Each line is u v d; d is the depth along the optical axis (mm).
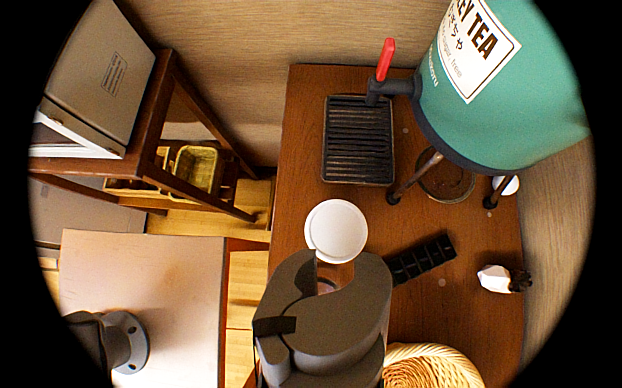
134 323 346
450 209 413
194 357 342
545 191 358
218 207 800
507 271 355
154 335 351
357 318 123
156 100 446
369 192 425
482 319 363
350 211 292
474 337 356
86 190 773
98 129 340
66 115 279
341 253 279
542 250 354
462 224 406
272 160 1149
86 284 373
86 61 296
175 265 381
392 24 415
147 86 453
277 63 534
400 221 410
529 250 383
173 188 544
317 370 104
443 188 423
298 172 439
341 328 117
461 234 401
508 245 393
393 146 426
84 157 399
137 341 334
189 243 390
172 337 351
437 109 258
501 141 217
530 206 391
